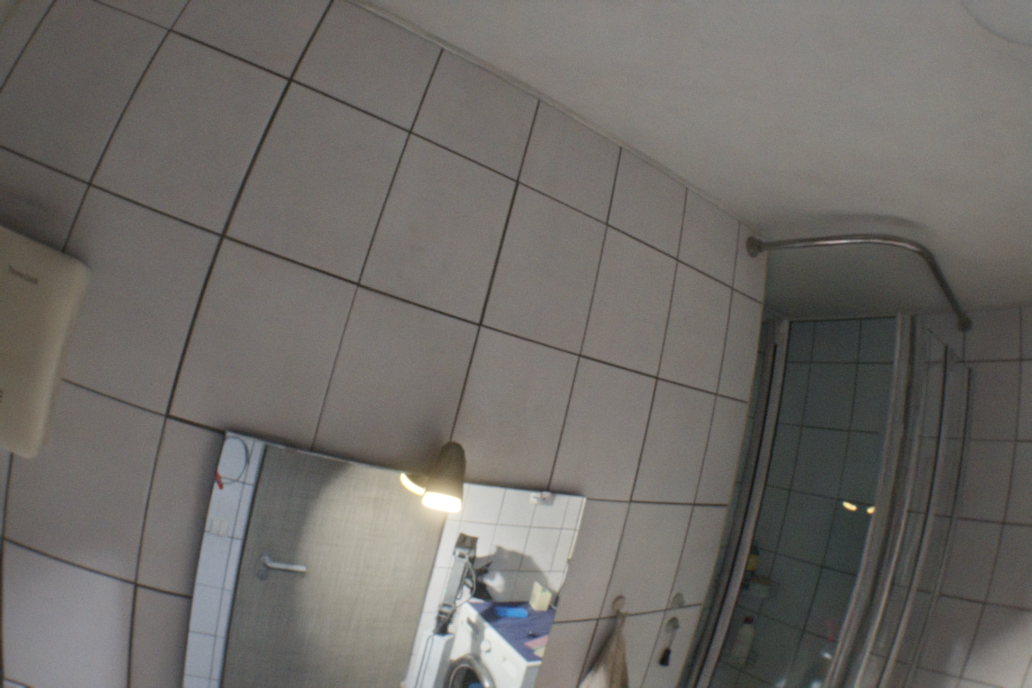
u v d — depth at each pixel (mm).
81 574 436
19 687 327
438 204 778
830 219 1053
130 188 551
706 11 610
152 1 576
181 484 536
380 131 743
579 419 861
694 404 1014
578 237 907
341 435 657
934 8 455
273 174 654
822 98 694
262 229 639
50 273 444
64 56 505
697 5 605
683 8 618
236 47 640
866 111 683
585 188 930
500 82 864
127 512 491
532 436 809
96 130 530
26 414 406
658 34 681
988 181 707
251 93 647
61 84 503
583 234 914
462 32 785
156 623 474
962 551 1003
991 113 561
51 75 495
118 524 481
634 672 857
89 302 509
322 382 655
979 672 756
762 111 776
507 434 787
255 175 641
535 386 824
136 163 557
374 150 734
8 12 451
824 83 662
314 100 695
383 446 685
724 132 868
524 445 800
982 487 1037
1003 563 873
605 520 863
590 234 922
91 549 453
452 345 760
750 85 725
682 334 1016
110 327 520
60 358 461
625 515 888
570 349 869
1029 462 935
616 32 701
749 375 1125
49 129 493
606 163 965
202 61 613
